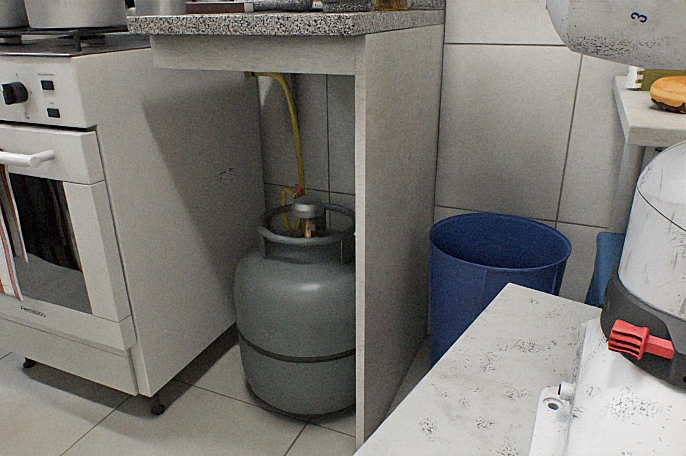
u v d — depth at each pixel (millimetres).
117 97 967
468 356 514
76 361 1226
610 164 1179
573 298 1326
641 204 333
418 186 1209
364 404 1067
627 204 1114
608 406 328
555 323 564
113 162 981
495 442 412
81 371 1233
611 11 286
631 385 327
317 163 1484
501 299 612
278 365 1138
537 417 423
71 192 971
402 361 1317
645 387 322
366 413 1090
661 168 323
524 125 1223
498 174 1289
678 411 307
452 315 1123
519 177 1271
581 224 1254
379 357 1118
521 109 1213
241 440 1175
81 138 913
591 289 1130
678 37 278
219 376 1382
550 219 1278
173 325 1212
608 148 1169
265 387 1184
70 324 1128
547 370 492
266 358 1147
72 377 1383
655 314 325
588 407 338
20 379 1378
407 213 1155
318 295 1076
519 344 531
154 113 1059
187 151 1168
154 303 1142
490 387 472
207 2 882
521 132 1232
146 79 1026
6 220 1039
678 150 323
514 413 441
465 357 512
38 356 1287
